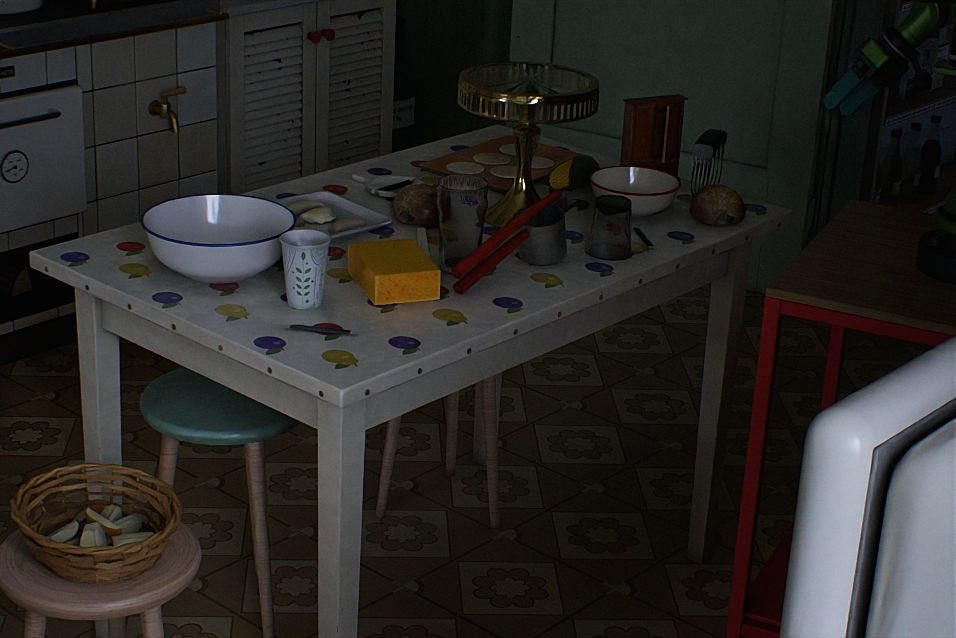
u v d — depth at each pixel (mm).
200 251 2707
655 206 3164
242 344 2568
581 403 4230
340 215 3121
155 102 4330
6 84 3990
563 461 3937
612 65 4988
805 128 4739
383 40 5051
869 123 5093
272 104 4791
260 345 2568
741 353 4569
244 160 4778
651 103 3301
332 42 4904
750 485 2984
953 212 2906
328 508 2610
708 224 3183
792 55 4692
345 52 4950
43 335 4333
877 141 5091
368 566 3467
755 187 4867
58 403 4084
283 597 3344
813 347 4631
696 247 3064
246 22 4628
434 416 4121
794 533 1360
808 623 1364
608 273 2921
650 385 4350
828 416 1318
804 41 4663
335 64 4933
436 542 3569
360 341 2601
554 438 4044
